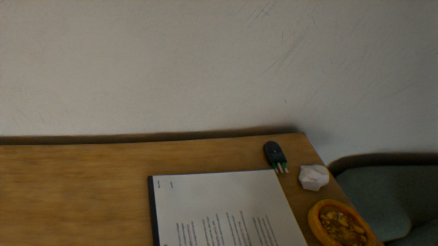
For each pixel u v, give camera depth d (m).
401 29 0.337
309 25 0.324
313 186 0.373
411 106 0.473
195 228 0.334
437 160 0.659
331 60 0.371
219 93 0.408
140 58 0.350
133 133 0.468
